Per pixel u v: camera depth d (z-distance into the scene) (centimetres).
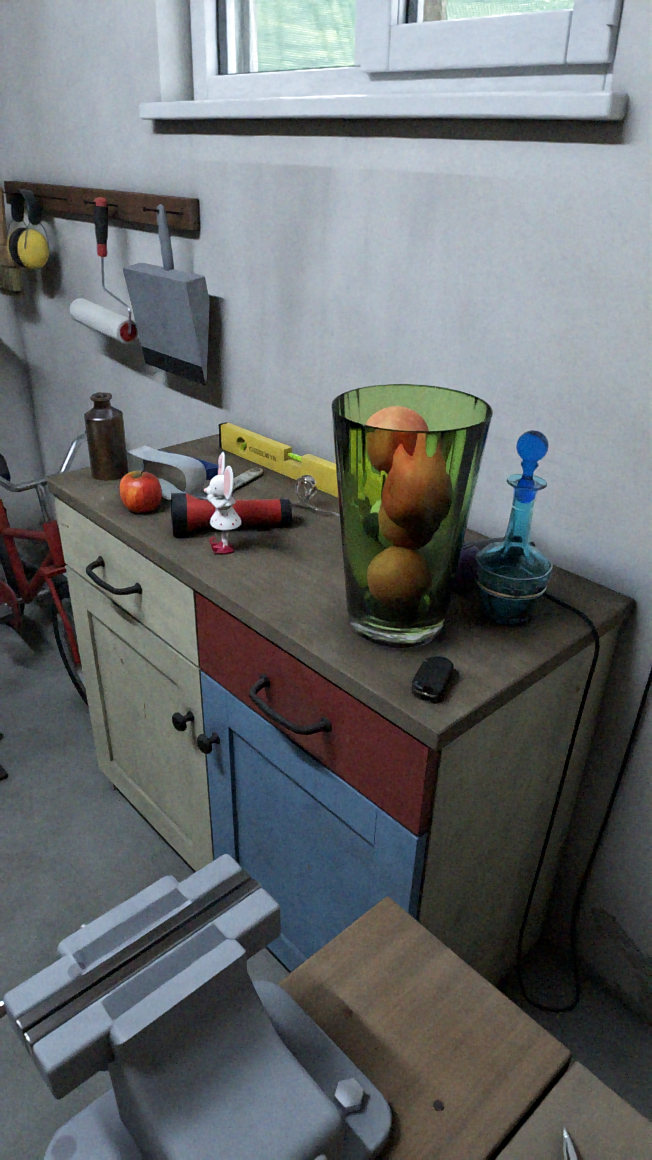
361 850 107.7
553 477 115.9
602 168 95.6
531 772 112.7
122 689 154.9
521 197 104.9
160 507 134.8
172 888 44.6
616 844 130.0
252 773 124.6
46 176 197.9
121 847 170.3
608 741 124.3
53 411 241.6
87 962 40.3
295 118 128.4
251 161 141.0
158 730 148.0
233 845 137.7
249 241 148.6
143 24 150.5
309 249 137.6
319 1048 47.6
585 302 103.2
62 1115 122.1
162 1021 38.3
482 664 96.7
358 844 107.7
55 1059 35.9
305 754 108.8
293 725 101.1
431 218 116.6
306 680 102.3
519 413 116.6
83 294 203.4
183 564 117.1
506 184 105.8
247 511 125.5
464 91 113.7
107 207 170.8
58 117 184.6
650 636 112.5
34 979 39.3
